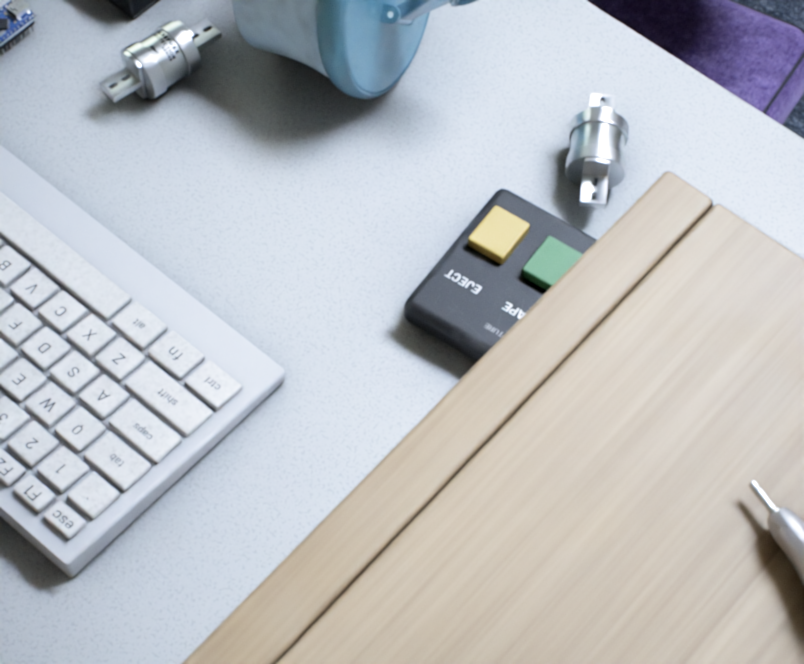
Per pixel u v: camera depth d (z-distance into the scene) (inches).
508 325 33.14
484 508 18.92
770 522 18.62
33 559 31.48
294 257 34.70
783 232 35.26
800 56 51.26
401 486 19.03
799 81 51.33
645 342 19.97
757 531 18.87
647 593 18.49
